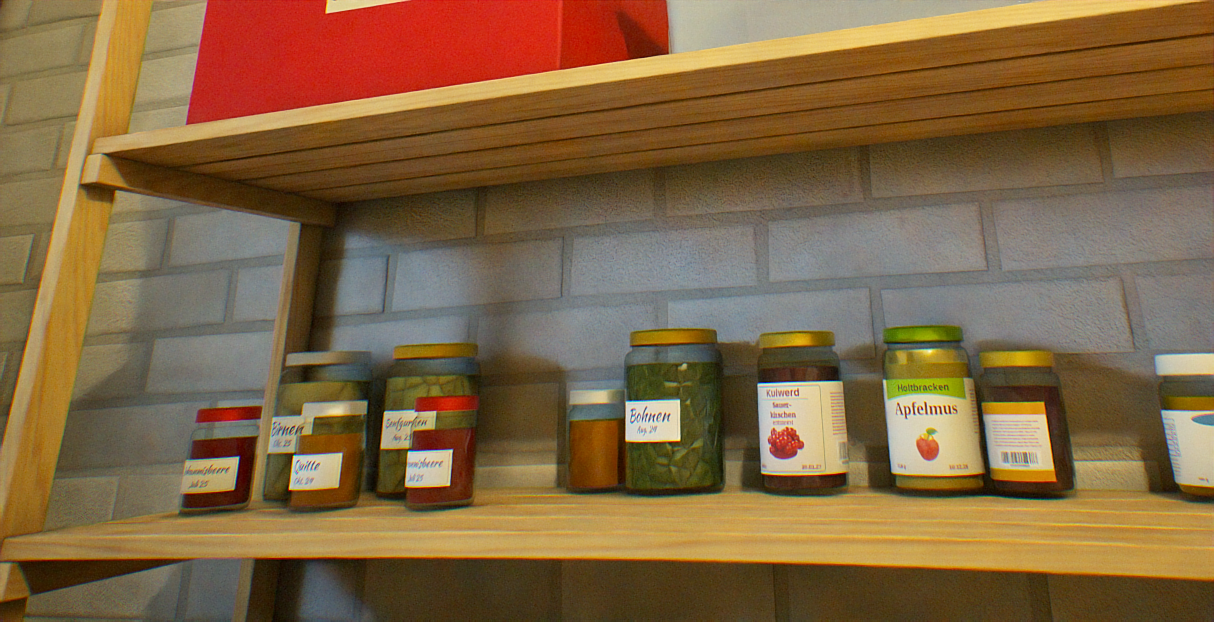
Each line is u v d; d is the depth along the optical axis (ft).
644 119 3.241
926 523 2.392
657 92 2.951
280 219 4.525
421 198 4.308
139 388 4.489
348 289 4.277
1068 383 3.238
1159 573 2.031
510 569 3.651
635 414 3.269
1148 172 3.361
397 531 2.610
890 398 3.077
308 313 4.254
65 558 2.921
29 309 4.844
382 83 3.184
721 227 3.806
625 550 2.394
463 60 3.119
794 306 3.607
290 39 3.361
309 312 4.260
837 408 3.158
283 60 3.339
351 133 3.282
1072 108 3.260
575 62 3.117
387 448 3.522
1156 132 3.390
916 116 3.307
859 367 3.474
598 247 3.952
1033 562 2.107
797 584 3.315
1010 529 2.272
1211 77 2.960
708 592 3.393
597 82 2.849
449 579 3.716
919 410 2.993
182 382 4.408
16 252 4.993
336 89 3.231
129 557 2.851
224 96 3.363
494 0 3.160
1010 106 3.217
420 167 3.800
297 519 3.036
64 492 4.423
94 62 3.543
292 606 3.893
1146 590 2.992
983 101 3.151
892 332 3.129
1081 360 3.252
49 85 5.321
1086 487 3.123
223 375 4.347
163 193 3.596
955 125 3.437
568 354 3.845
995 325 3.359
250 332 4.386
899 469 2.996
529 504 3.107
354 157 3.605
